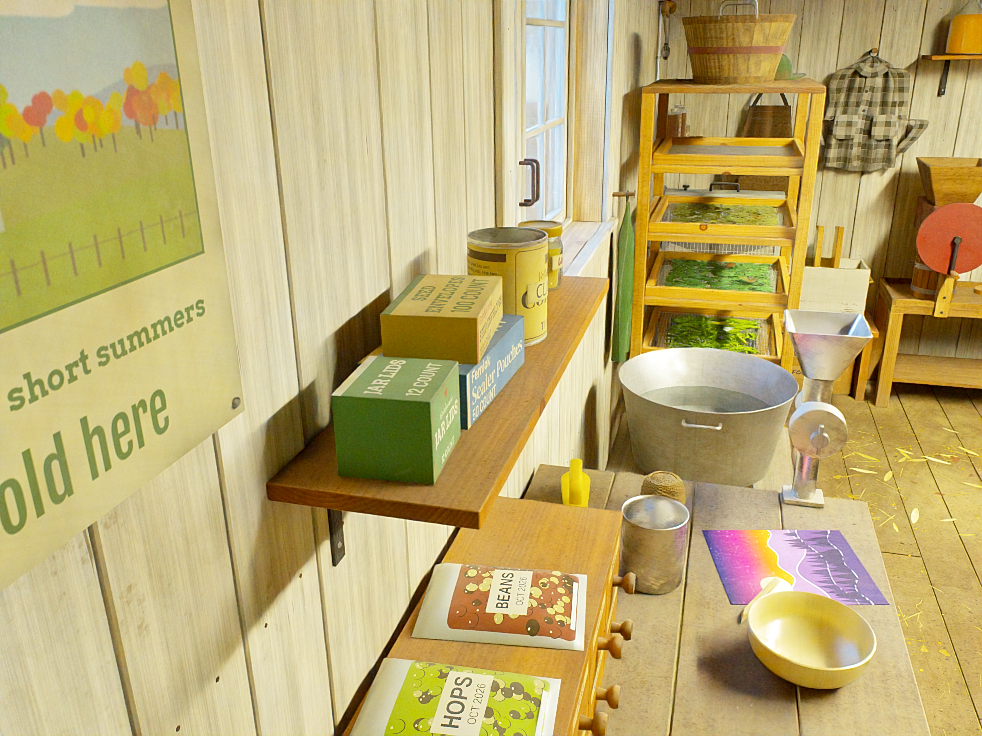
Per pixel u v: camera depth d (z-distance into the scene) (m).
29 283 0.468
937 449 3.858
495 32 1.307
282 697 0.811
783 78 3.130
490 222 1.387
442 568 1.182
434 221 1.120
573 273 2.058
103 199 0.518
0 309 0.451
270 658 0.781
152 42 0.549
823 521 1.669
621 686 1.250
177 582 0.630
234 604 0.711
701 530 1.645
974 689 2.438
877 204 4.472
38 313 0.476
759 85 2.792
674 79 3.340
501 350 0.918
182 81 0.582
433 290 0.918
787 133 4.392
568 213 2.652
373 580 1.015
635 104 3.260
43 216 0.474
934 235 3.906
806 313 1.685
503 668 1.015
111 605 0.563
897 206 4.449
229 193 0.654
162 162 0.569
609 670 1.282
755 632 1.312
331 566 0.894
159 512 0.602
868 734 1.157
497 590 1.120
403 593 1.124
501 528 1.309
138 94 0.541
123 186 0.534
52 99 0.473
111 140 0.521
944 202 3.998
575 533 1.292
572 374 2.332
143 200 0.554
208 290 0.632
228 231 0.657
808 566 1.525
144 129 0.549
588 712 1.120
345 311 0.875
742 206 3.445
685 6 4.393
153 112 0.556
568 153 2.586
